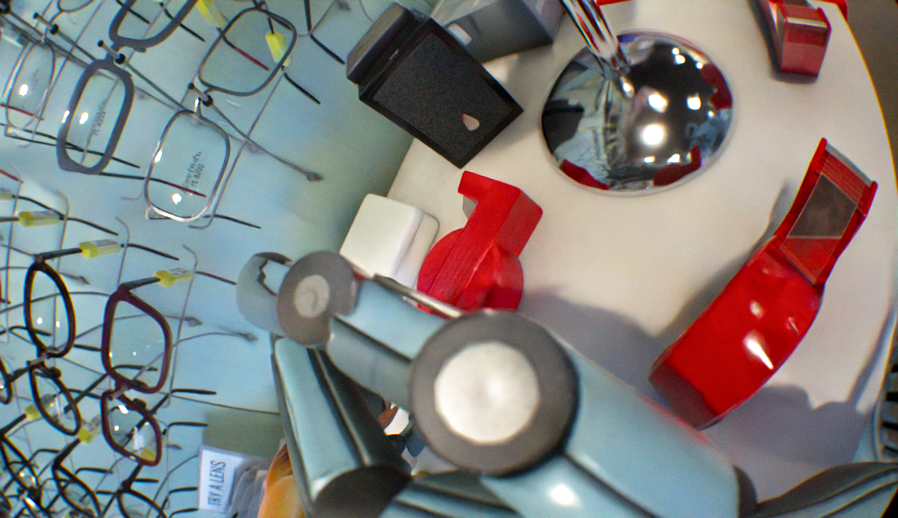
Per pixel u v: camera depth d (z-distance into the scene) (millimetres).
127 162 170
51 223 105
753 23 98
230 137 231
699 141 116
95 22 110
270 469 109
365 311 51
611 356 132
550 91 194
